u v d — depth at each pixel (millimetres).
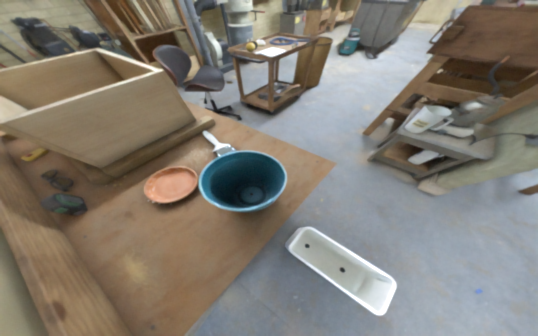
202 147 569
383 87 2436
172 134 563
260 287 965
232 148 536
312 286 962
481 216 1196
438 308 888
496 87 912
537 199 1268
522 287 936
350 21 4875
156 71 422
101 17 1748
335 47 3618
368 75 2701
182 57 1462
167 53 1331
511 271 984
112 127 427
